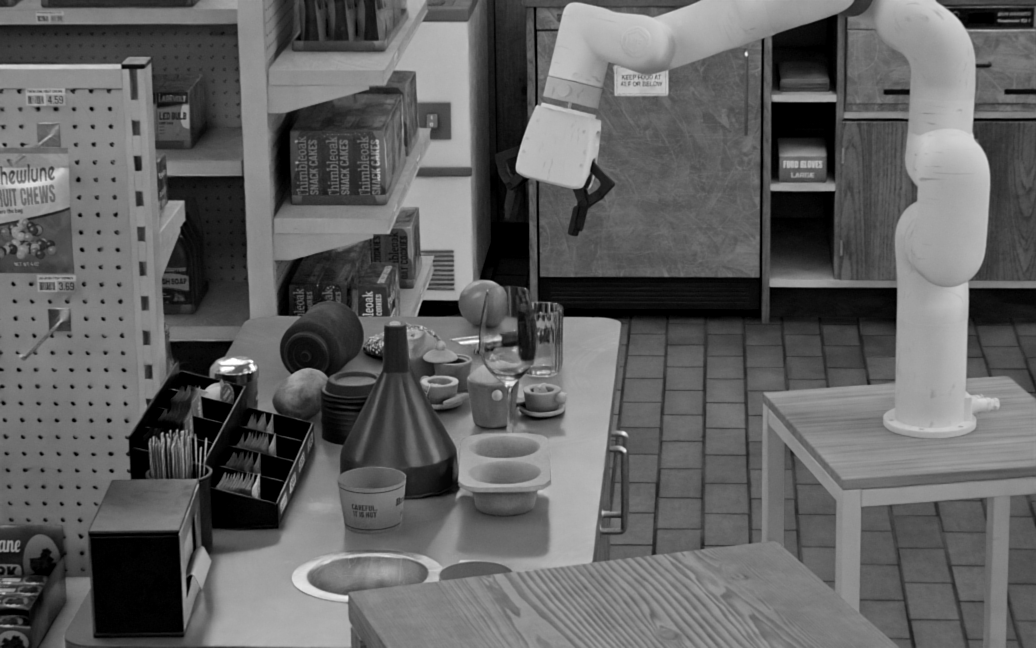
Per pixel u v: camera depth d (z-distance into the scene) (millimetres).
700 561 3226
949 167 3776
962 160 3776
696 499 6417
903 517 6285
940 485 3804
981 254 3819
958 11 7505
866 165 7632
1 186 3936
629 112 7661
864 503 3791
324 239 5787
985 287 7720
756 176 7684
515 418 4121
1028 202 7629
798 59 8106
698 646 2985
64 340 4166
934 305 3902
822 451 3886
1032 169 7605
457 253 7811
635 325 7786
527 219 8508
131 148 4069
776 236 8214
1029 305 7787
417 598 3129
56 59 6159
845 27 7626
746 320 7817
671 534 6202
